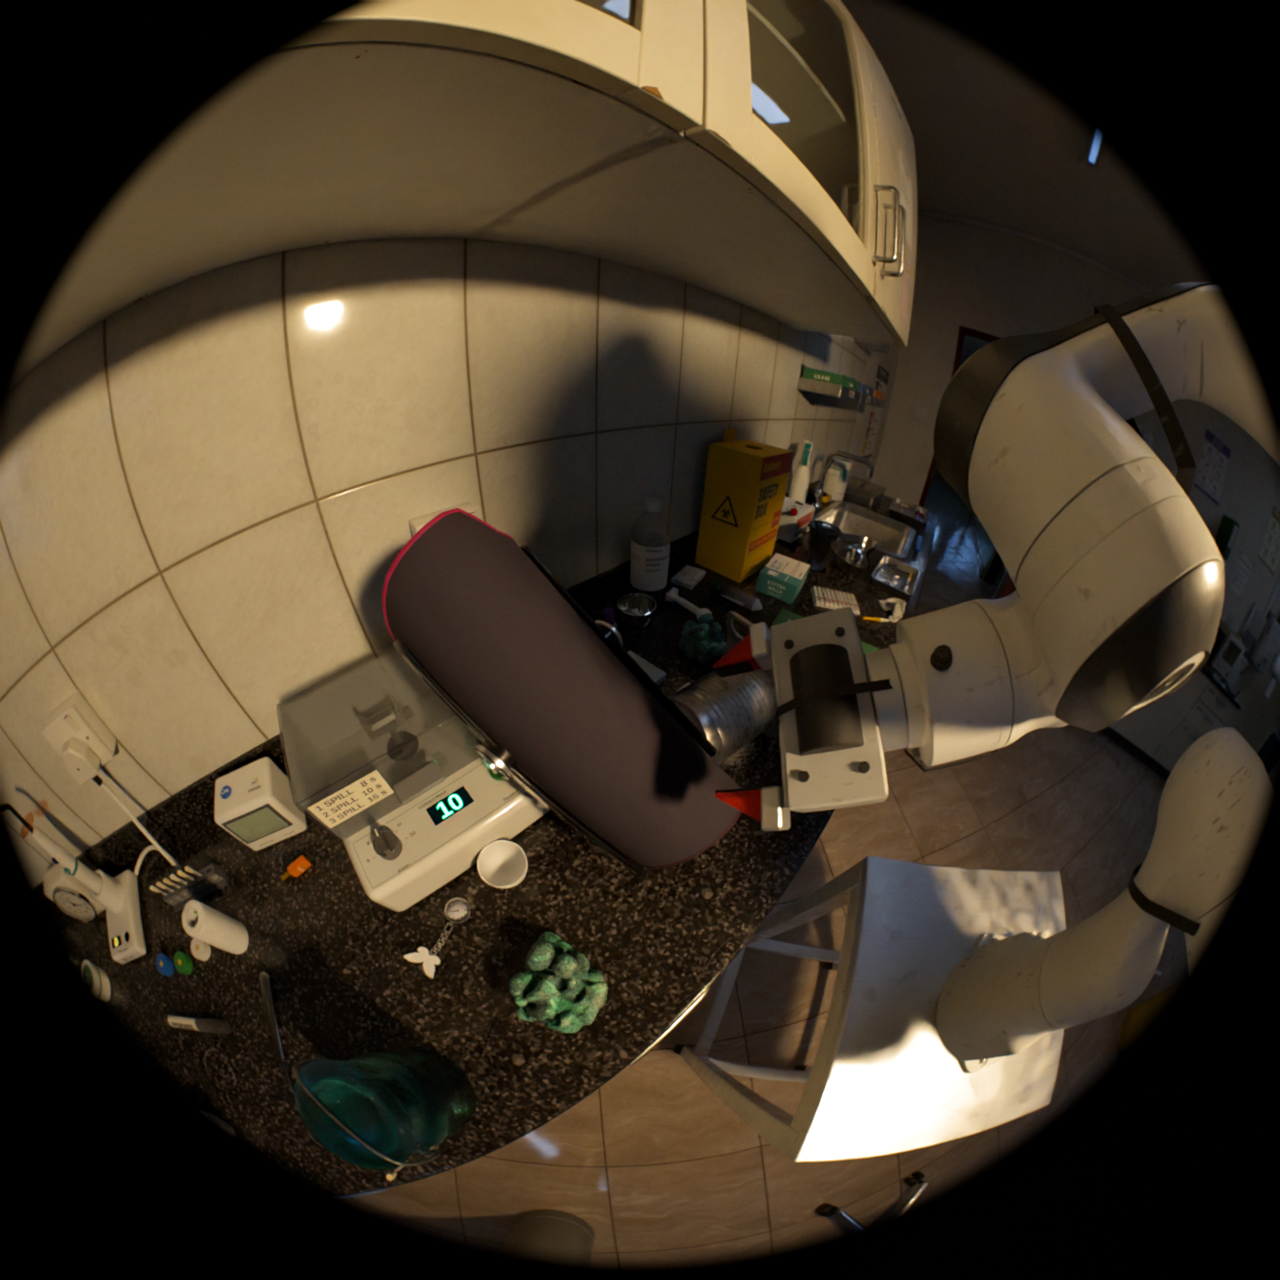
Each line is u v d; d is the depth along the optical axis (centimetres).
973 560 325.0
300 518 29.7
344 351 25.4
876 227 29.6
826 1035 19.8
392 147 8.2
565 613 27.4
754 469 67.0
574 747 24.5
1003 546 11.4
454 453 40.3
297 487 28.2
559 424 49.1
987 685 12.8
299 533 30.2
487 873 29.9
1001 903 24.5
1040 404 8.0
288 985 14.8
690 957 25.7
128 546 14.5
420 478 38.6
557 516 56.7
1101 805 84.7
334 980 17.6
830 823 115.0
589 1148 27.6
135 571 15.8
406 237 22.4
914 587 79.8
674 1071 50.3
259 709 31.8
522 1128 10.0
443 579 22.4
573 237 30.4
